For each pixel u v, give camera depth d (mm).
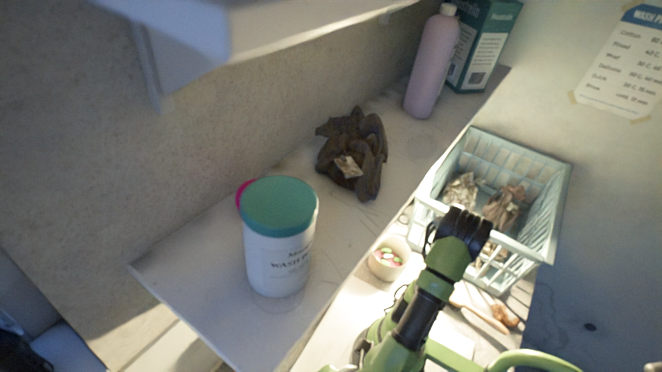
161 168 412
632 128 1068
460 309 975
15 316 480
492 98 1265
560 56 1081
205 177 485
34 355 446
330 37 584
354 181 564
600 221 1264
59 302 380
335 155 593
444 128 788
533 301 1624
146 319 522
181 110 398
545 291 1557
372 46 733
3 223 297
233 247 473
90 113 315
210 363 772
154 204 429
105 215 378
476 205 1333
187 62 297
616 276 1334
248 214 342
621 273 1316
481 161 1351
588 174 1207
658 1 899
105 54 303
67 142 310
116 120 339
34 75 267
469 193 1245
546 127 1209
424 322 410
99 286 417
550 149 1238
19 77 260
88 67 296
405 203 580
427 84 750
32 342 516
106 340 470
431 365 842
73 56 283
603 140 1129
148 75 334
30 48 257
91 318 430
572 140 1182
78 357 507
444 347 733
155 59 324
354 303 946
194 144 439
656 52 949
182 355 649
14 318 481
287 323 400
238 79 450
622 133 1089
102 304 434
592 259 1355
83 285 396
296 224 339
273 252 357
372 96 862
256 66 467
